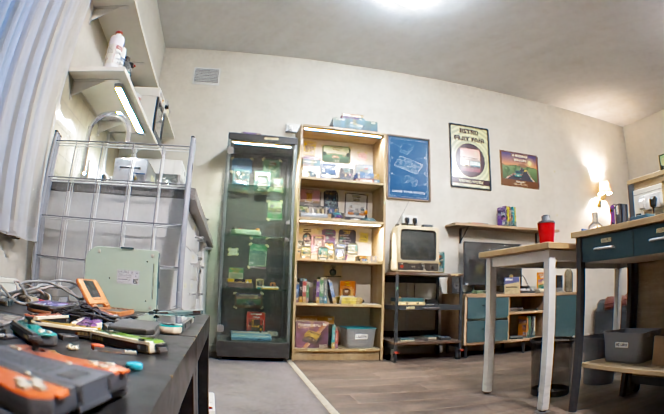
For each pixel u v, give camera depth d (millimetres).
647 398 1543
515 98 4423
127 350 451
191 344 596
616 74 3579
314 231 3694
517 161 4304
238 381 2376
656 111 4171
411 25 3308
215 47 3702
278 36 3544
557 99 4367
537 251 1870
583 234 1676
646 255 1366
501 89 4302
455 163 4125
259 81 3802
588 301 4308
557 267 2349
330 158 3815
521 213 4230
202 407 1130
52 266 1359
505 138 4311
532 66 3745
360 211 3809
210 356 3160
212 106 3676
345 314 3657
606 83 3805
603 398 1737
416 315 3830
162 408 304
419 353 3764
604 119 4700
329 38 3568
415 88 4145
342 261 3422
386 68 4060
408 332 3746
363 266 3749
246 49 3755
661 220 1246
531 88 4196
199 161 3588
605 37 3010
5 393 157
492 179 4201
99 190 1439
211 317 3439
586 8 2692
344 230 3754
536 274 4180
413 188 3987
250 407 1848
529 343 4045
